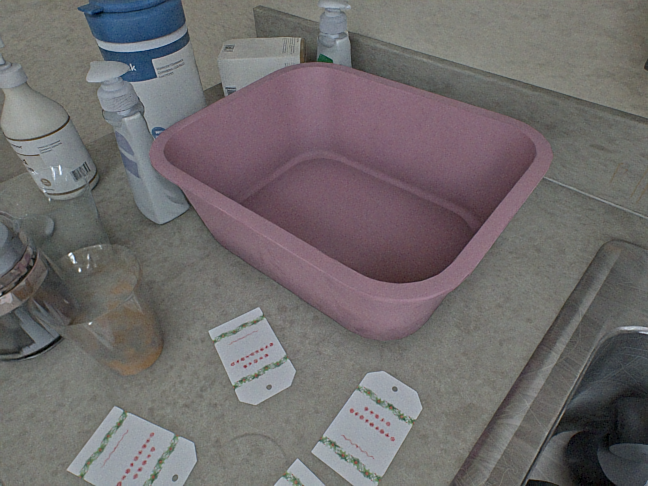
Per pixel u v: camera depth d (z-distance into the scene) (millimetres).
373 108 510
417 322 358
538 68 492
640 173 462
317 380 362
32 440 336
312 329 397
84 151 533
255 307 417
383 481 307
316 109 555
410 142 499
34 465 323
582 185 513
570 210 496
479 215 477
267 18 723
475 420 334
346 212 504
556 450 474
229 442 329
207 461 320
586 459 431
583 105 466
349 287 287
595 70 454
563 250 453
